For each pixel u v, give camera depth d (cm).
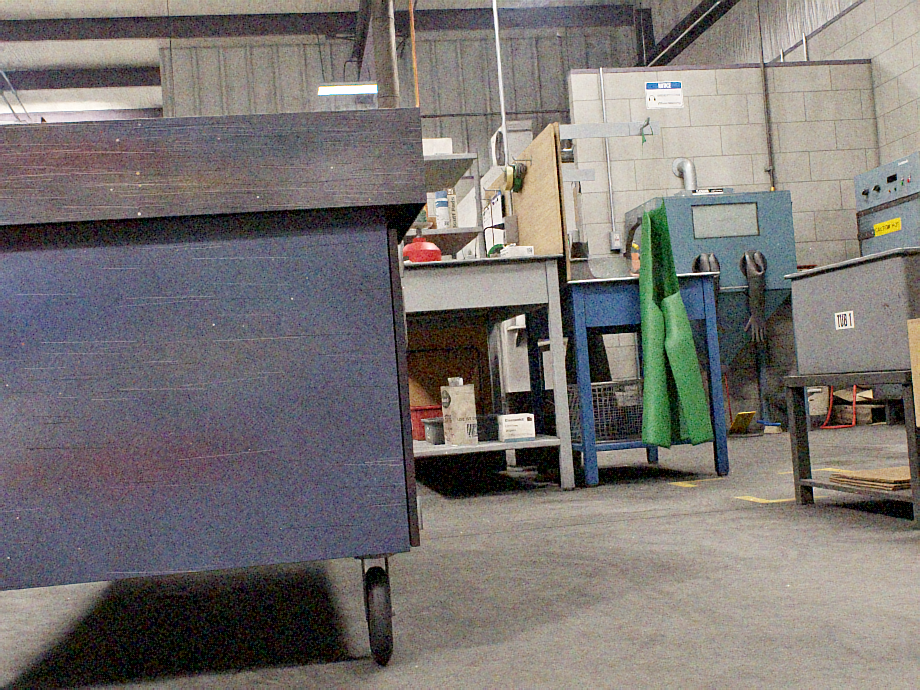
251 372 174.8
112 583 292.6
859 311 308.1
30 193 169.0
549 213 455.4
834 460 488.7
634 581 238.7
